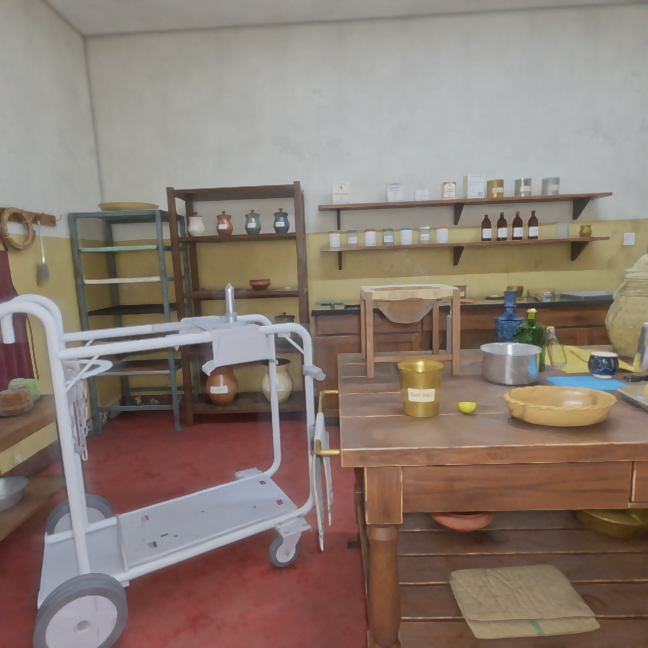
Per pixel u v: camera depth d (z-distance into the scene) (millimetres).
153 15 2955
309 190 3301
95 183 3269
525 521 1540
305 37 3138
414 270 3369
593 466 915
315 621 1413
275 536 1859
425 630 1108
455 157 3232
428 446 860
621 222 3267
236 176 3301
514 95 3155
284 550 1650
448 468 925
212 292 3123
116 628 1325
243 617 1440
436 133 3211
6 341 1502
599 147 3191
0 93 2351
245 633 1377
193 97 3224
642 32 3066
